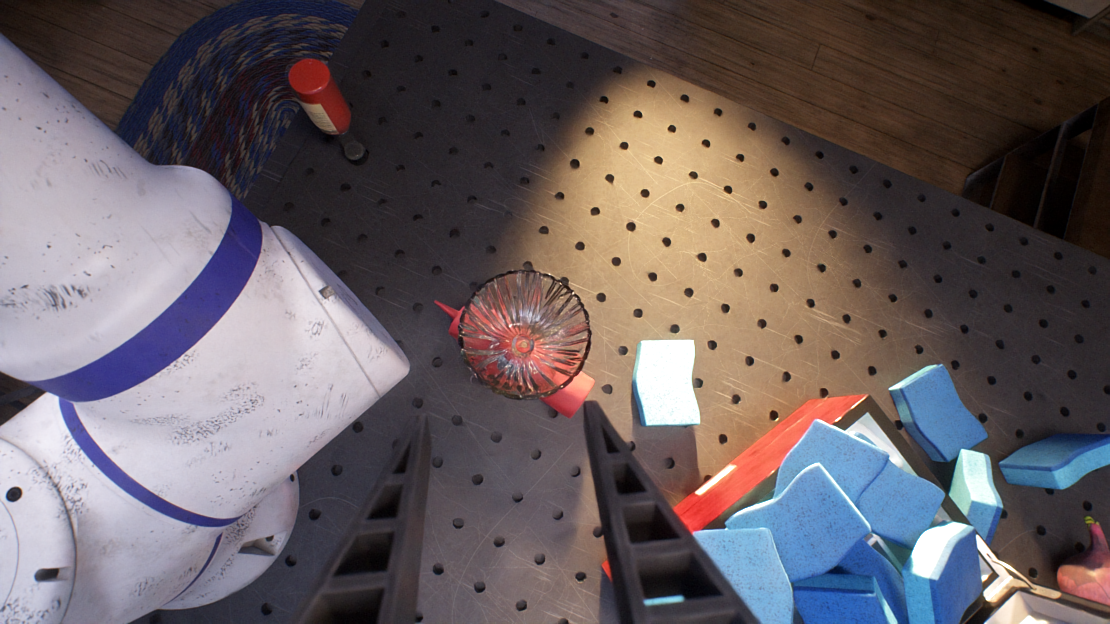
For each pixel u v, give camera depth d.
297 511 0.586
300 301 0.357
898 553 0.526
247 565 0.531
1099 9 1.711
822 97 1.734
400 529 0.121
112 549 0.338
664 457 0.628
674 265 0.678
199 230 0.299
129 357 0.286
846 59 1.772
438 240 0.663
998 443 0.661
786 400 0.653
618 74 0.730
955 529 0.491
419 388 0.624
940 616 0.439
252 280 0.328
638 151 0.708
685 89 0.732
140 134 1.535
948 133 1.741
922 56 1.796
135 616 0.411
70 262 0.265
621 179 0.698
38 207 0.249
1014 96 1.790
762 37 1.765
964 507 0.561
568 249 0.673
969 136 1.745
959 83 1.785
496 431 0.620
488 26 0.730
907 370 0.672
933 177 1.703
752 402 0.649
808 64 1.757
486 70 0.716
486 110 0.704
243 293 0.321
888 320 0.684
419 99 0.700
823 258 0.695
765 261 0.689
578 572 0.606
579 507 0.610
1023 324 0.697
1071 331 0.700
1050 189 1.352
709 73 1.722
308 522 0.586
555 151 0.699
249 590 0.568
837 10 1.810
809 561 0.447
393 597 0.107
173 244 0.288
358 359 0.379
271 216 0.653
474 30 0.727
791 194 0.711
